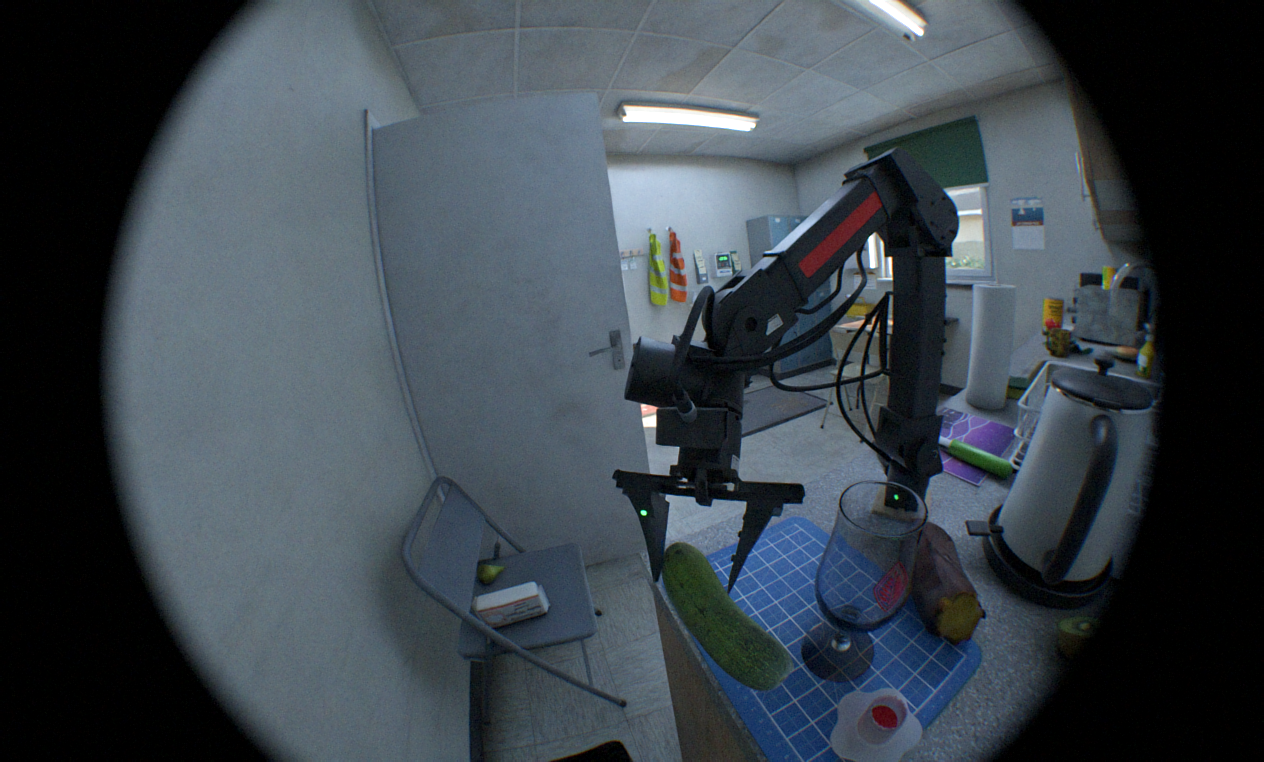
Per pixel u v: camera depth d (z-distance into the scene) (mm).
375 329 951
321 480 528
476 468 1282
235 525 273
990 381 531
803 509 438
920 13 846
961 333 2276
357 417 746
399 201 1011
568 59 1458
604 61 1531
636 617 1185
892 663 191
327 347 650
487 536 1350
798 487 265
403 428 1046
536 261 1186
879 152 2553
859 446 2099
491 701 823
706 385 302
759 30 1270
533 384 1274
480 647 679
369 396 840
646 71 1686
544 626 753
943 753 98
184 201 213
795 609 285
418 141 976
